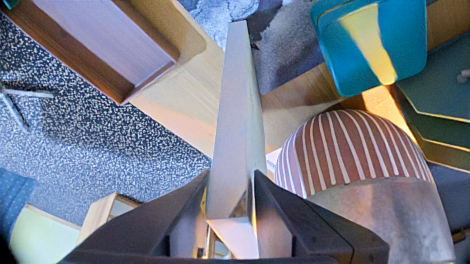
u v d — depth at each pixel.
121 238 0.051
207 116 0.355
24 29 0.229
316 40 0.264
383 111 0.345
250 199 0.113
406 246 0.178
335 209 0.218
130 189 2.209
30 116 1.497
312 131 0.287
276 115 0.353
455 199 2.487
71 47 0.265
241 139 0.129
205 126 0.371
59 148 1.758
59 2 0.226
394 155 0.234
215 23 0.251
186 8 0.239
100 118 1.507
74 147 1.743
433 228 0.188
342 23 0.200
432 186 0.227
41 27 0.245
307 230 0.058
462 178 2.119
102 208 2.231
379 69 0.233
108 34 0.255
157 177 2.033
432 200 0.210
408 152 0.242
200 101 0.333
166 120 0.362
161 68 0.287
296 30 0.256
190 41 0.268
